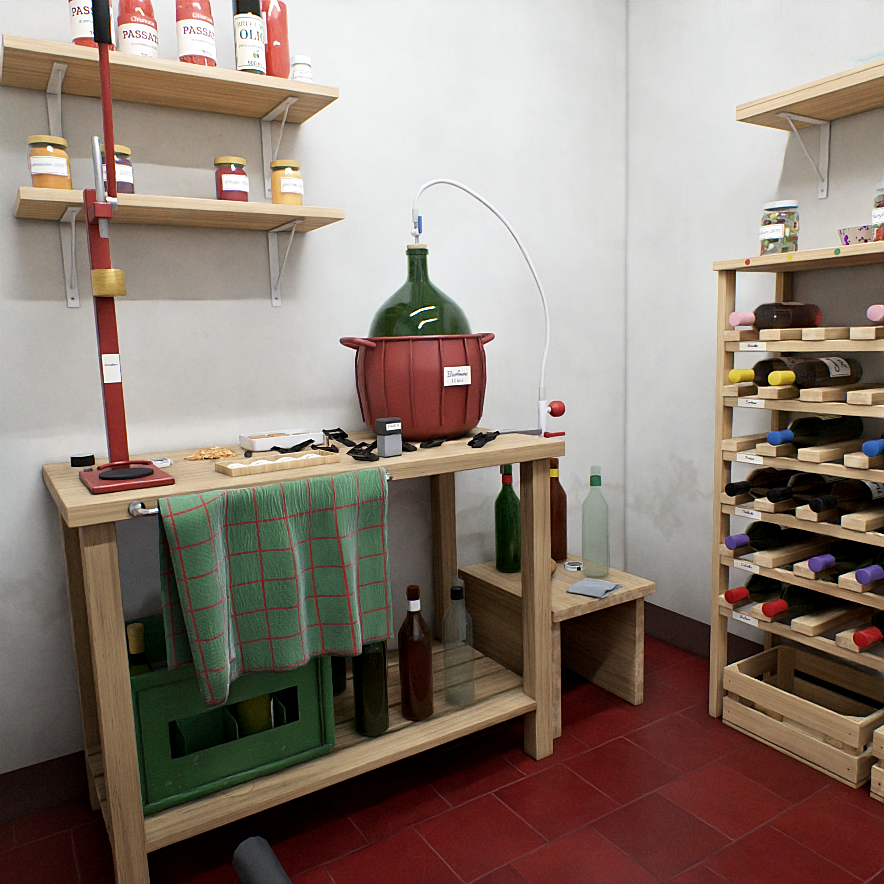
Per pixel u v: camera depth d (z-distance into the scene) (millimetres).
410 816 1557
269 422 1797
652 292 2287
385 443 1477
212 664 1170
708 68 2039
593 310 2314
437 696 1760
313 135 1781
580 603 1810
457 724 1631
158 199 1409
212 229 1679
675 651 2311
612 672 2046
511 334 2155
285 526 1247
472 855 1434
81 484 1302
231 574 1228
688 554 2272
